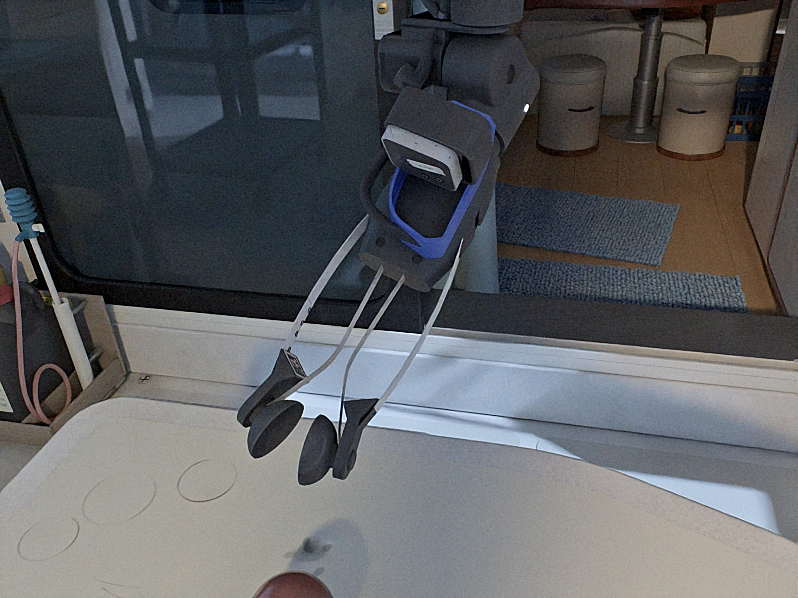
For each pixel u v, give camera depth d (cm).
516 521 70.8
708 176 318.7
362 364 193.0
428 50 45.1
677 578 64.6
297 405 41.8
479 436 185.2
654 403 177.1
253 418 40.8
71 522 73.7
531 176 329.5
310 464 38.6
